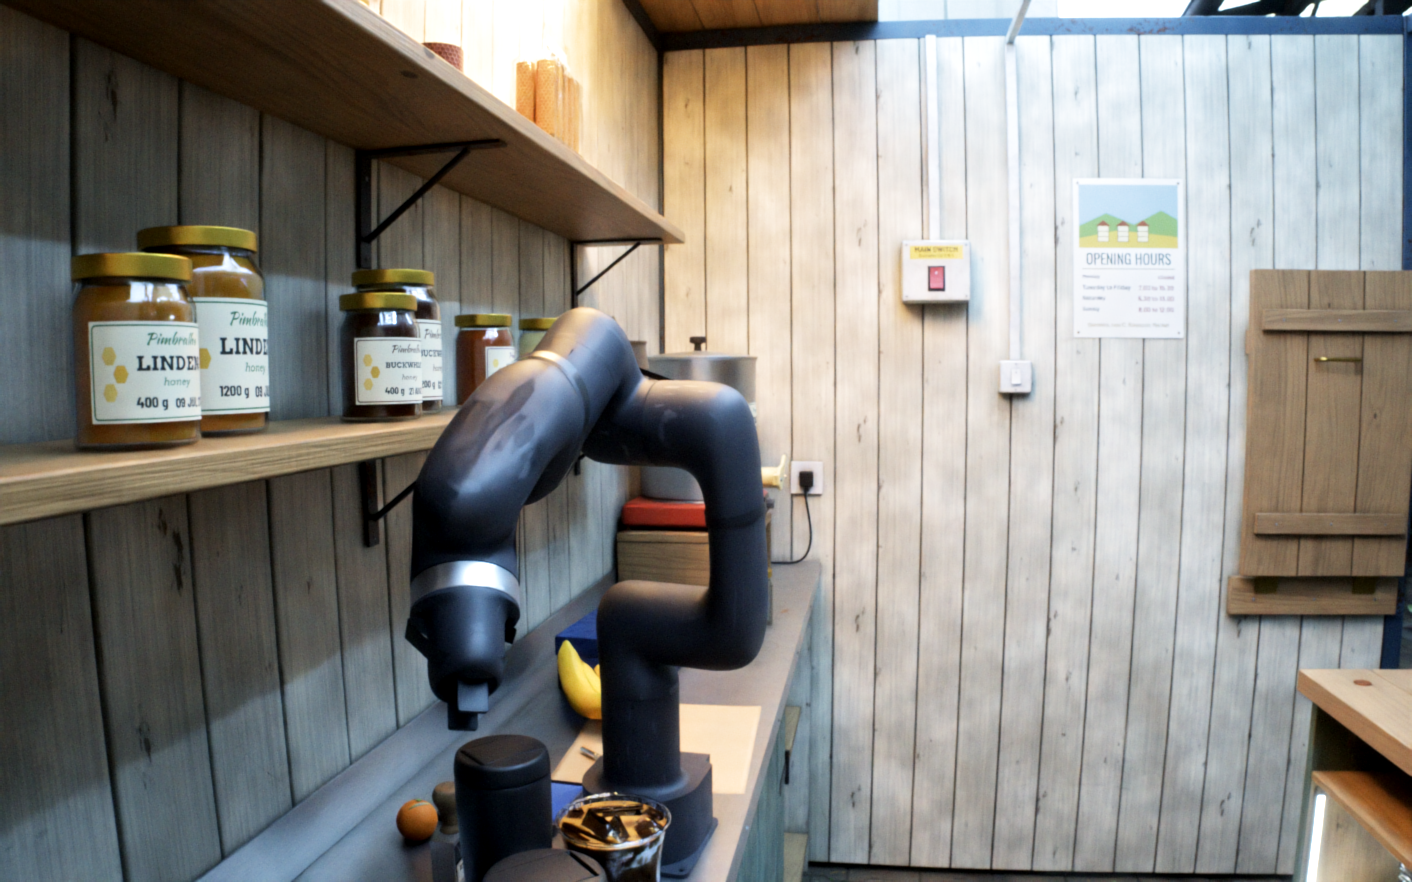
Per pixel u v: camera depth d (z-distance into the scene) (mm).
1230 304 2221
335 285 959
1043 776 2395
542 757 725
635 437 838
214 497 771
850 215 2363
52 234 593
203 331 589
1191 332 2239
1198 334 2236
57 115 591
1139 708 2338
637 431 839
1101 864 2386
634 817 779
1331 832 1494
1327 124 2132
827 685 2475
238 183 791
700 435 815
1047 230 2281
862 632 2448
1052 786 2392
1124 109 2220
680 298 2456
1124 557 2314
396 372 779
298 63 690
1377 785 1420
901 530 2409
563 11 1654
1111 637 2335
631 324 2183
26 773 570
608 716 916
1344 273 2086
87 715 624
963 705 2417
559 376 705
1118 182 2237
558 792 1047
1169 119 2203
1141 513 2298
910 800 2464
